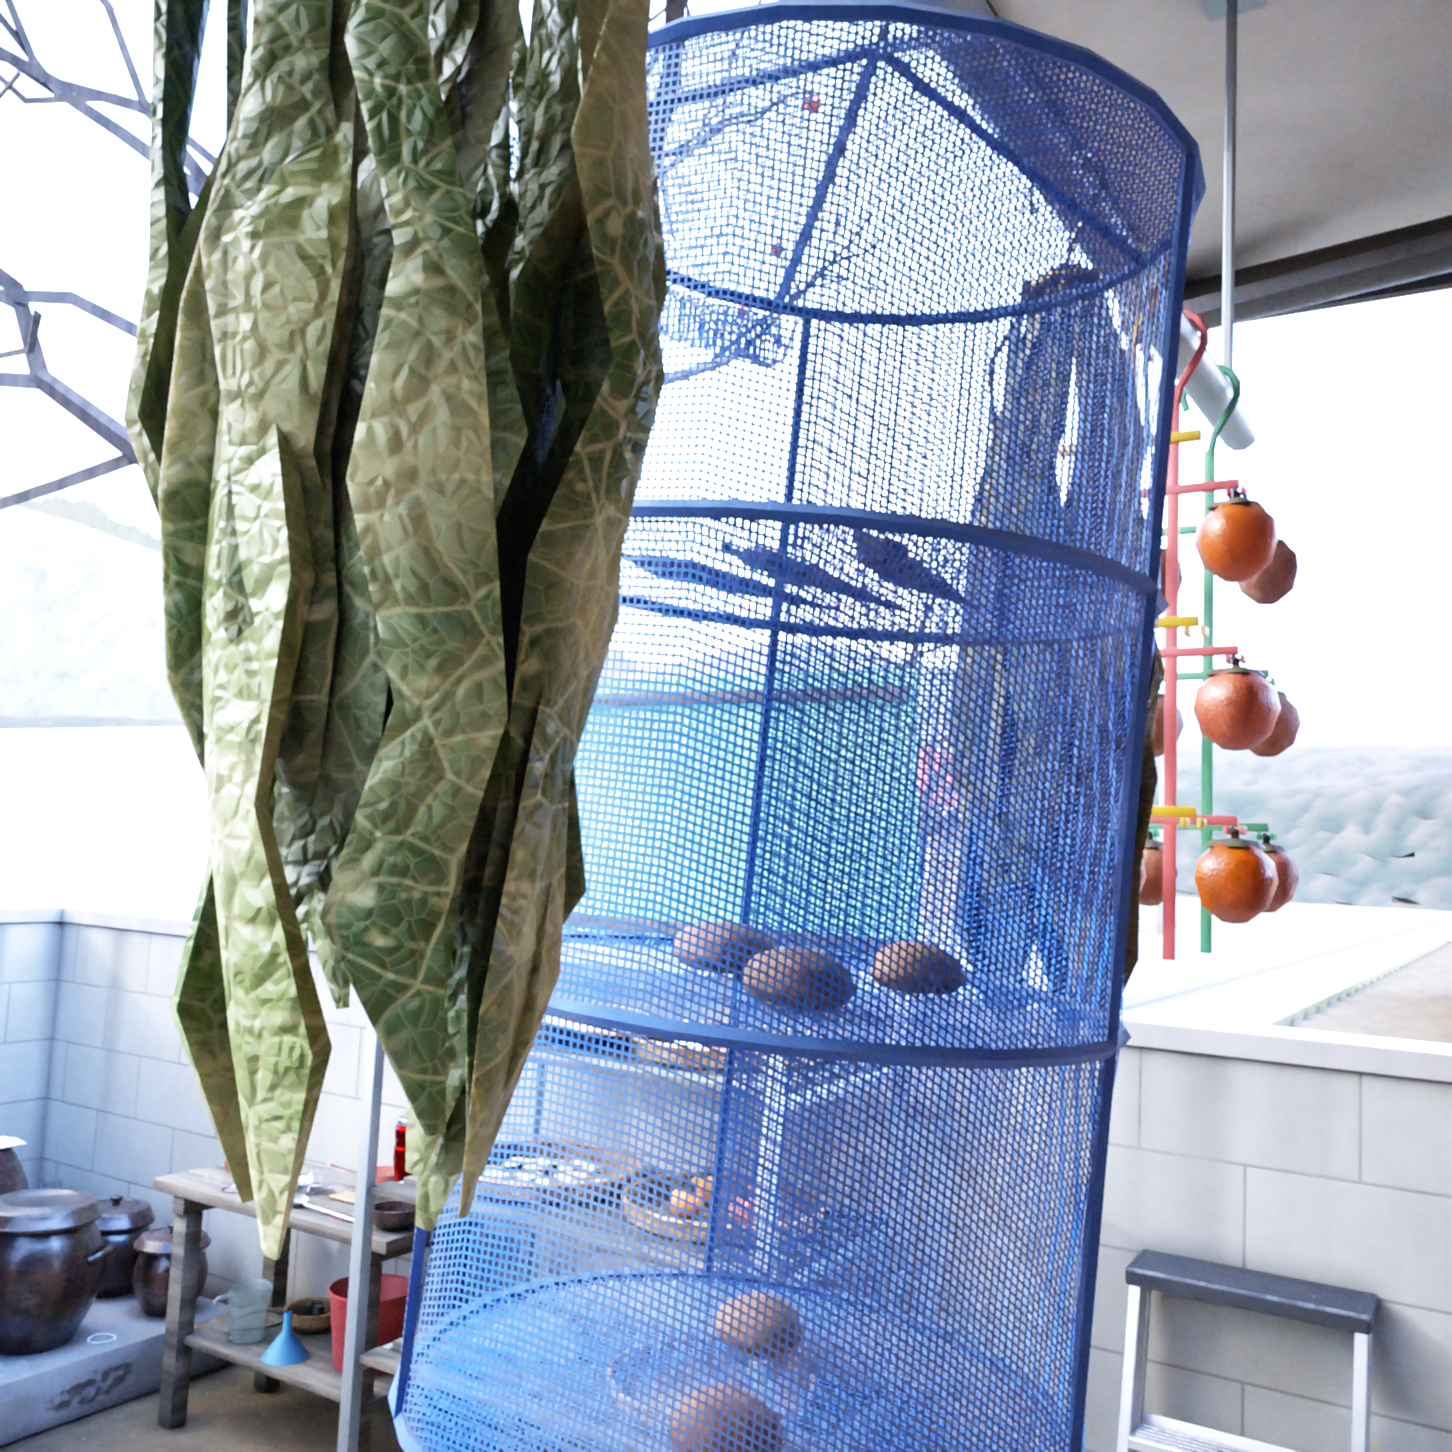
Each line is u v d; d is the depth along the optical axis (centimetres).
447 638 28.0
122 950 431.9
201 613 29.8
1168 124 48.5
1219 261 176.2
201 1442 328.9
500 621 28.3
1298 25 126.7
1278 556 106.9
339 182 27.5
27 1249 336.3
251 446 28.6
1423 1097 233.9
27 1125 440.0
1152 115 47.8
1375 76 134.1
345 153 27.8
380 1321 318.7
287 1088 27.9
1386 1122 236.5
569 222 32.1
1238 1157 248.8
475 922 30.8
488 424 27.4
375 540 27.4
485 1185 47.0
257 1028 28.0
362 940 28.2
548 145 33.0
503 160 39.3
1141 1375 244.8
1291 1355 240.7
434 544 27.5
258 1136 28.7
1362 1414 221.5
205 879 33.5
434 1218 31.3
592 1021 43.8
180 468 29.5
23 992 439.3
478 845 30.6
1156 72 135.2
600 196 30.2
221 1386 362.9
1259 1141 247.2
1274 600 107.8
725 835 43.3
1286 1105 245.4
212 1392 358.7
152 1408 346.3
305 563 28.3
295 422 28.4
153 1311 368.6
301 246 27.0
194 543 29.6
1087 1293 47.8
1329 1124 241.3
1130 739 49.1
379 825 28.3
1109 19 127.1
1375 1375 233.4
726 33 45.4
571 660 31.2
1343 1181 239.2
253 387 28.1
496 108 30.2
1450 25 125.6
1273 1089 246.8
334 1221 313.9
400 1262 355.2
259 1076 28.2
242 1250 387.8
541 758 30.6
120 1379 347.7
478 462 27.4
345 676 28.9
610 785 320.5
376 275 29.8
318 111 28.0
